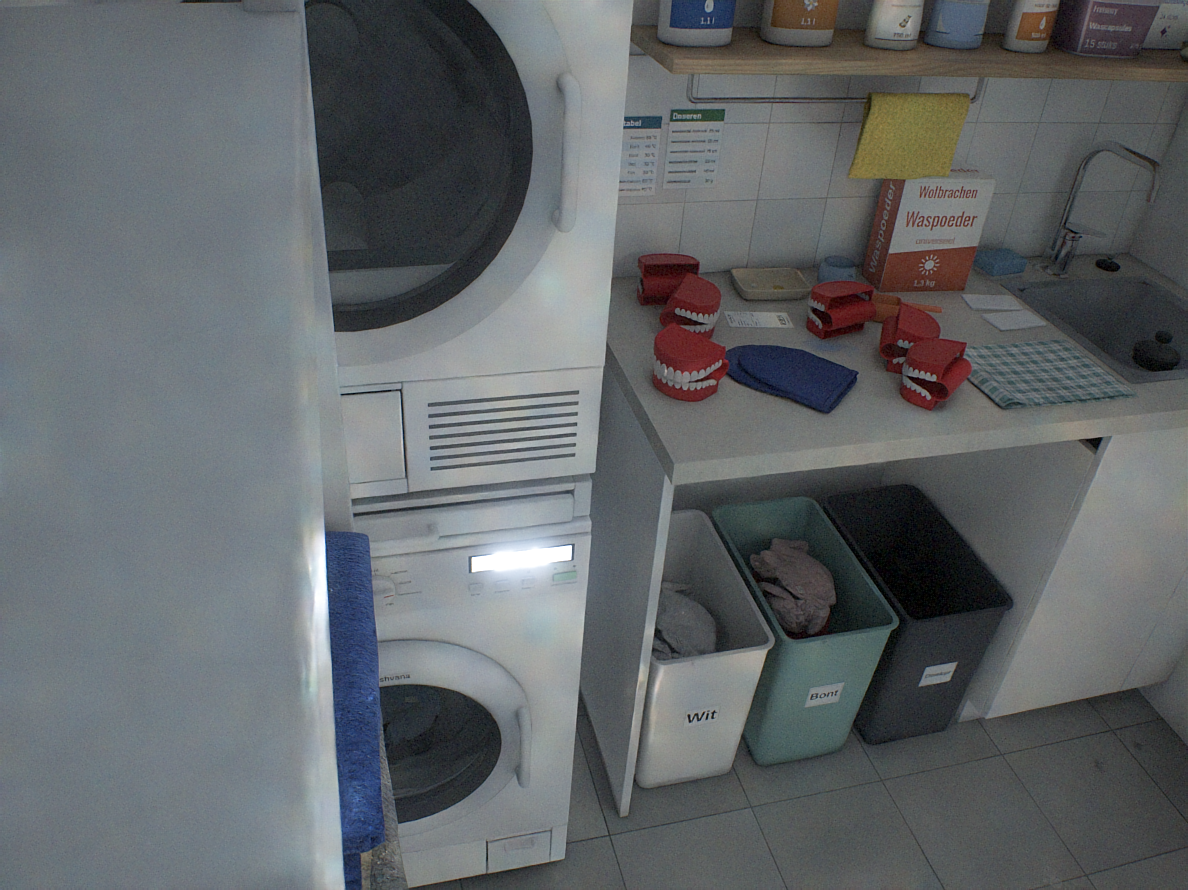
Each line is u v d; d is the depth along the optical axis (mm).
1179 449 1692
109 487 131
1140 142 1996
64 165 233
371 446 1172
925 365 1500
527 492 1286
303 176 242
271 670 106
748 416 1489
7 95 281
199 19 378
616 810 1918
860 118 1810
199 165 237
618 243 1837
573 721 1569
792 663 1822
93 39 344
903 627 1873
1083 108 1915
